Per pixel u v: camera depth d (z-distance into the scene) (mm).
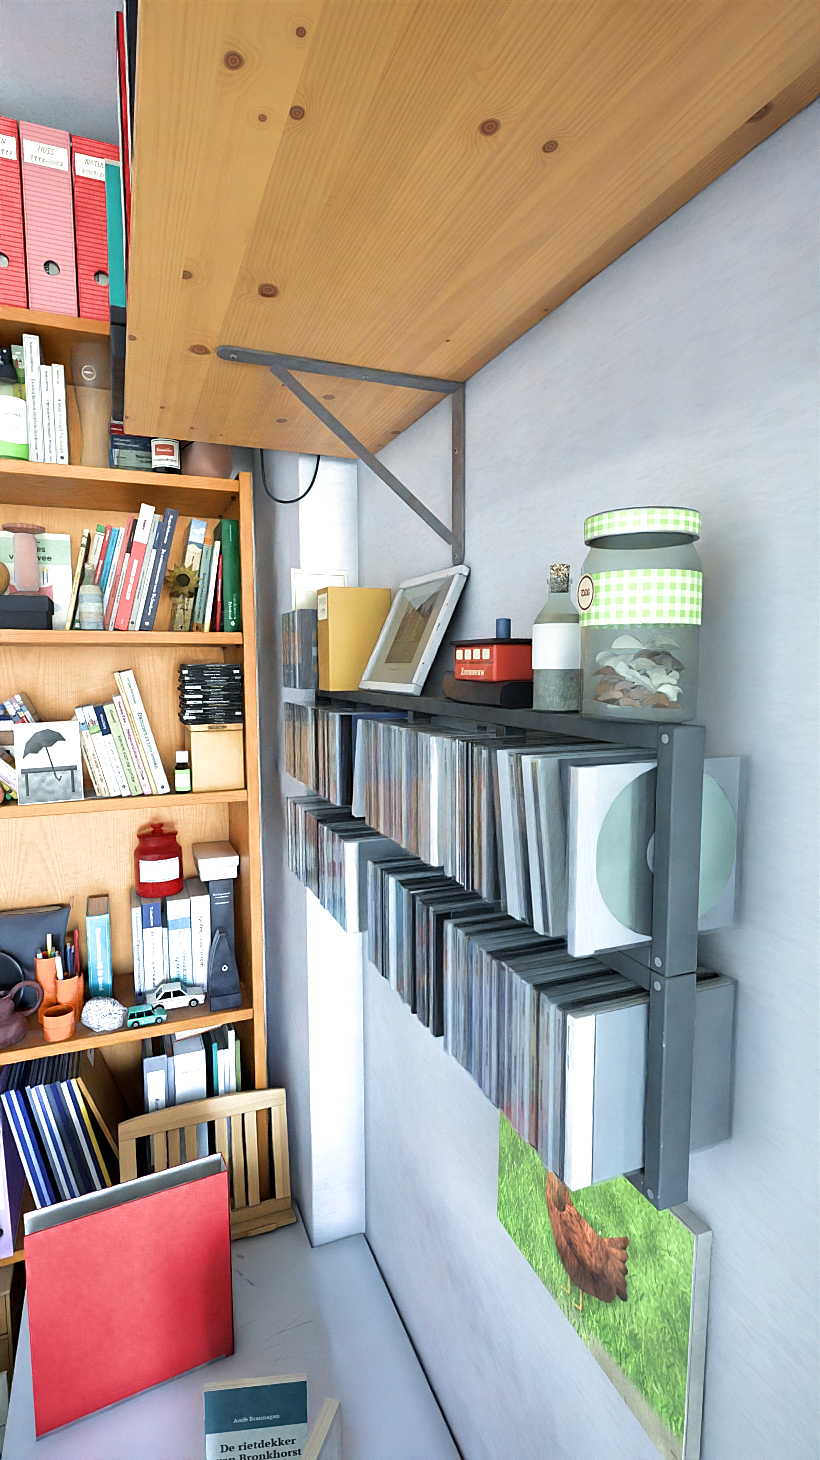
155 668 1592
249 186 523
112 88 1183
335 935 1357
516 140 477
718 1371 566
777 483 483
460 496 907
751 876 516
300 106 448
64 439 1259
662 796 473
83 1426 1068
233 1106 1447
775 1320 513
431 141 478
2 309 1192
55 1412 1056
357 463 1287
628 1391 638
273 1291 1297
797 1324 496
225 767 1411
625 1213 636
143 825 1612
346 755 956
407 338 768
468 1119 972
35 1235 1022
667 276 568
